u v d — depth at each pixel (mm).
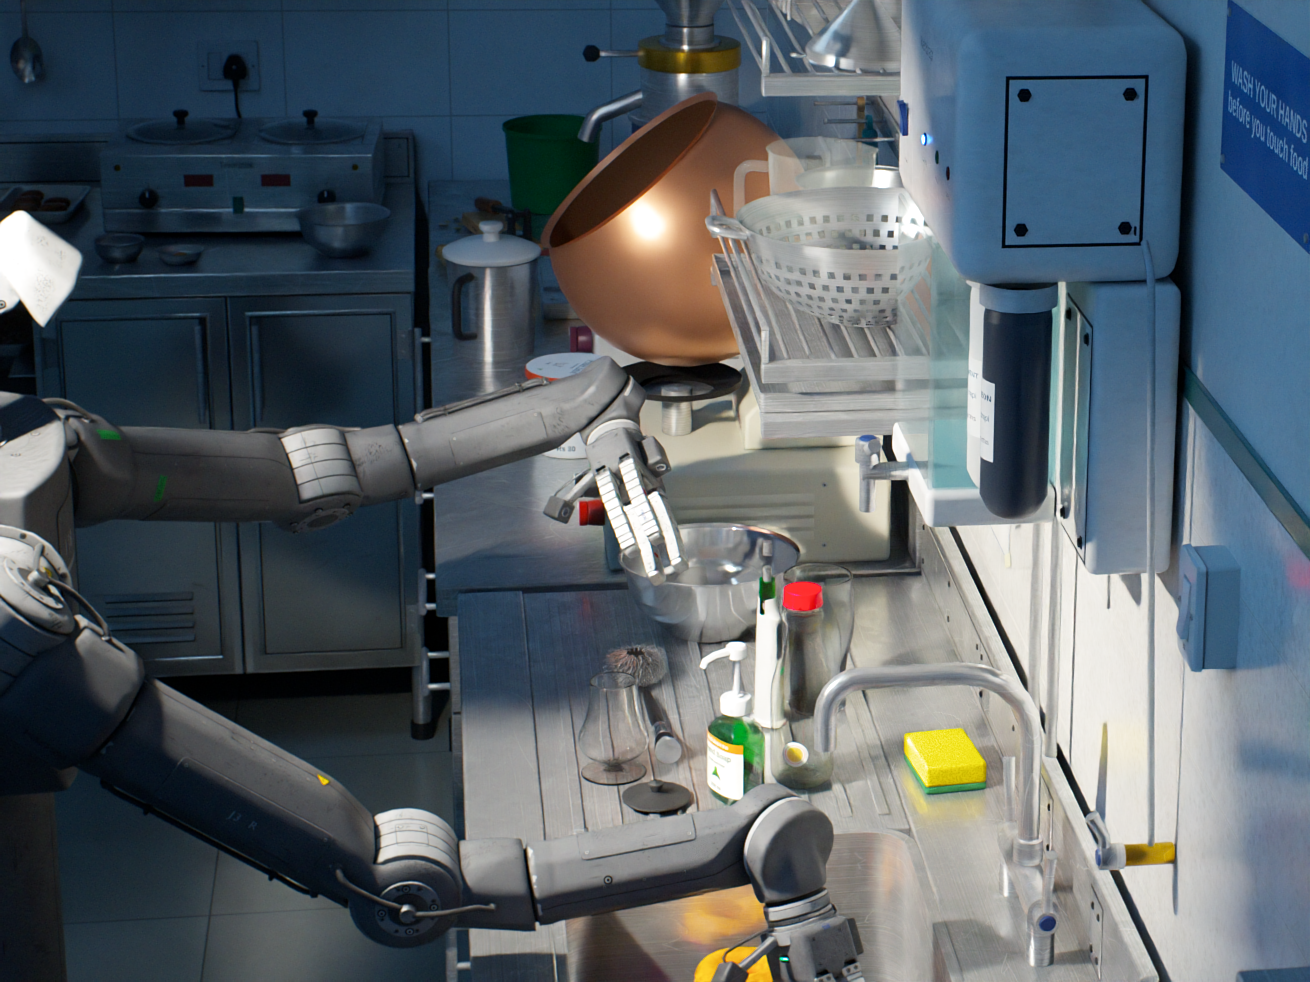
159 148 5562
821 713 3040
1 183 5860
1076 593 3252
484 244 4908
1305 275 2382
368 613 5603
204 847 5280
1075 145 2661
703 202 3961
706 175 3972
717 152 3991
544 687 3709
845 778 3492
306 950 4945
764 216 3510
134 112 5905
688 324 4006
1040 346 2717
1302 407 2401
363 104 5982
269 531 5525
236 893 5123
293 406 5468
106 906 5066
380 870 2888
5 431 2969
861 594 4018
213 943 4957
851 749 3567
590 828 3350
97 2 5834
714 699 3691
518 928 2963
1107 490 2758
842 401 3345
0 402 3052
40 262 2883
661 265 3961
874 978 3408
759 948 2992
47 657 2723
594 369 3697
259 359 5393
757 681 3606
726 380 4197
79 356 5373
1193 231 2730
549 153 5766
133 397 5411
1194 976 2779
